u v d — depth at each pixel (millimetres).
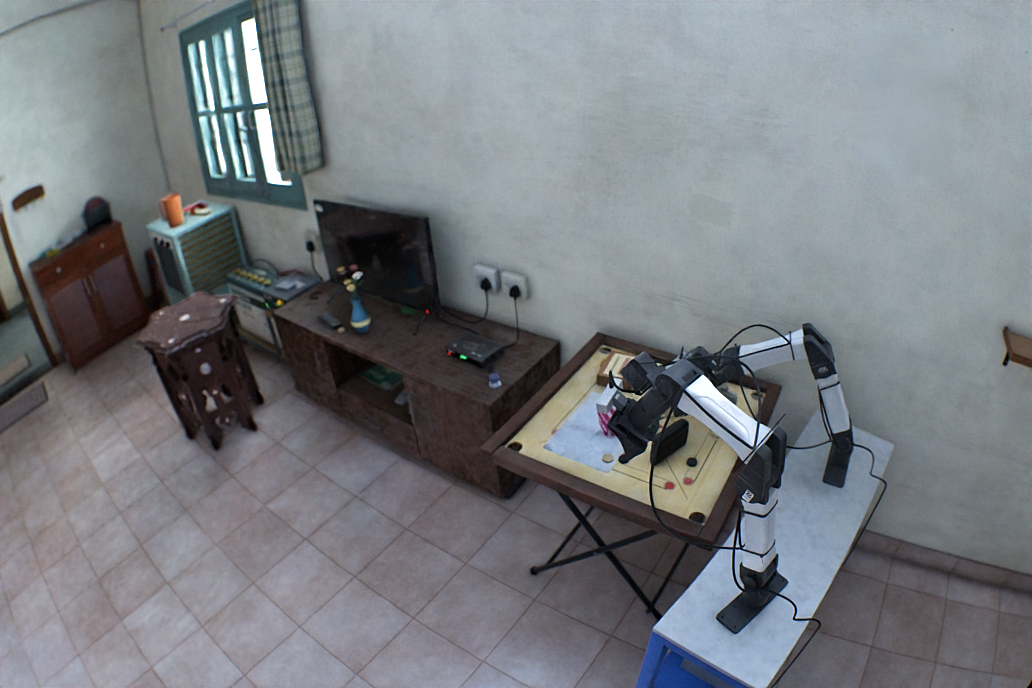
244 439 2632
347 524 2158
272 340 3207
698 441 1550
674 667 1332
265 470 2438
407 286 2348
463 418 2037
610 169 1750
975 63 907
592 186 1820
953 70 962
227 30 2720
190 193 3731
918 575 1584
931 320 1309
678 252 1750
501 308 2340
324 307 2603
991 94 915
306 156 2445
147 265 3808
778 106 1334
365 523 2162
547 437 1625
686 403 1015
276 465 2467
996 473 1304
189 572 1893
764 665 948
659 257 1801
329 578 1919
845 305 1476
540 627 1719
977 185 1057
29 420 2767
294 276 3041
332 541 2079
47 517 2051
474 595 1851
